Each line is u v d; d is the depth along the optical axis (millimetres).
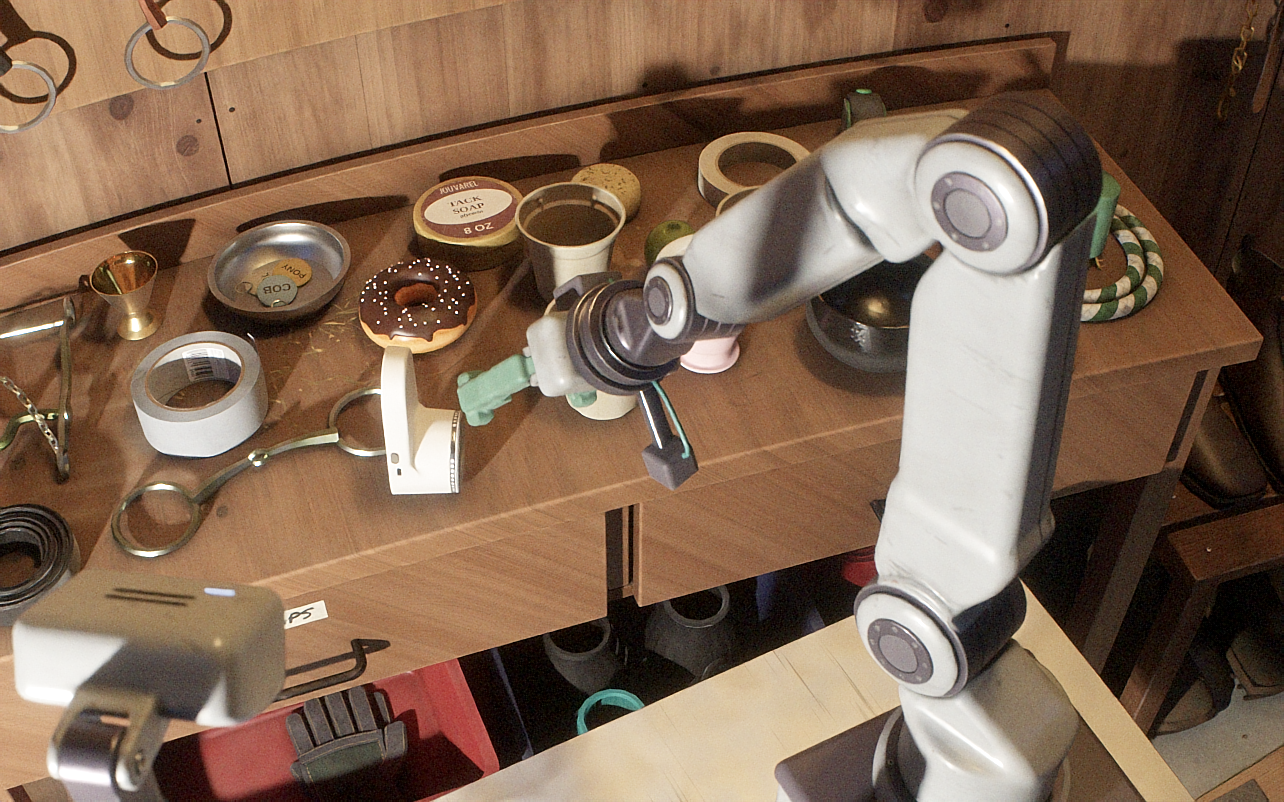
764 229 742
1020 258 616
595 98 1424
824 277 728
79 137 1290
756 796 1226
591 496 1244
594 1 1326
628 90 1426
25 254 1355
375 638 1328
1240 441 1725
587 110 1413
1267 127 1669
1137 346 1304
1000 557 770
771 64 1440
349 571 1234
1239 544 1712
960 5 1425
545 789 1240
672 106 1422
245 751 1919
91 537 1248
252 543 1233
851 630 1302
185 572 1222
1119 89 1569
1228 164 1712
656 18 1360
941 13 1430
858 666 1283
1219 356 1314
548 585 1338
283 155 1378
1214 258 1857
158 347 1294
